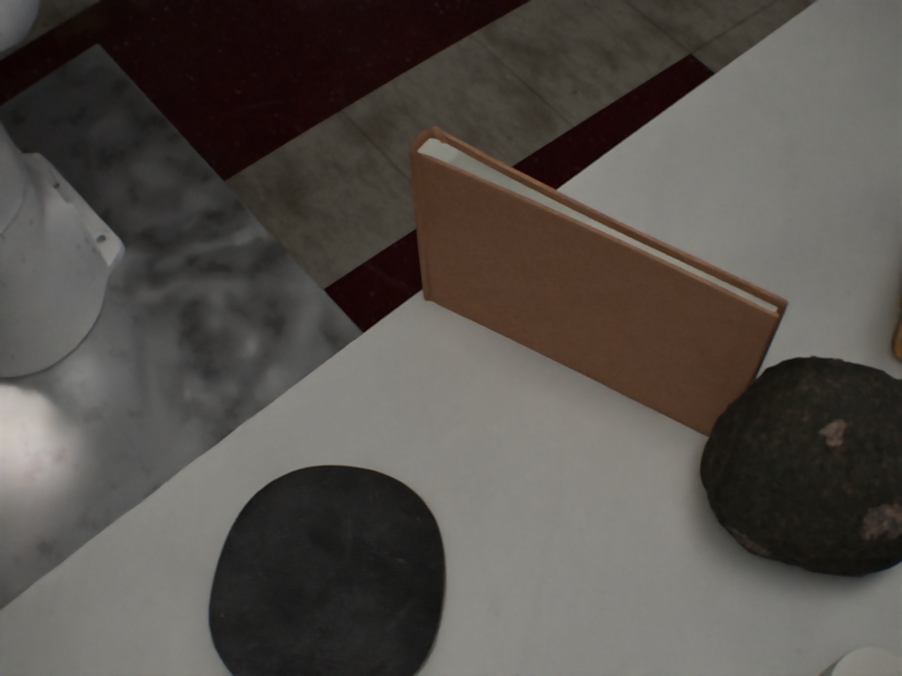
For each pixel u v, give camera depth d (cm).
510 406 75.9
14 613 69.5
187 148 92.5
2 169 69.3
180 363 82.2
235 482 73.8
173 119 200.1
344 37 208.6
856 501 59.9
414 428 75.3
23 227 73.6
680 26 207.3
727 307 60.9
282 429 75.6
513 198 63.9
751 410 63.5
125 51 209.8
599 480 73.0
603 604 68.9
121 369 82.1
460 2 212.2
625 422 75.0
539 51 204.9
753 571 69.4
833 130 87.0
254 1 214.9
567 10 210.1
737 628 67.7
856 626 67.2
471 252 71.5
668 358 68.8
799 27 92.9
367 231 185.8
